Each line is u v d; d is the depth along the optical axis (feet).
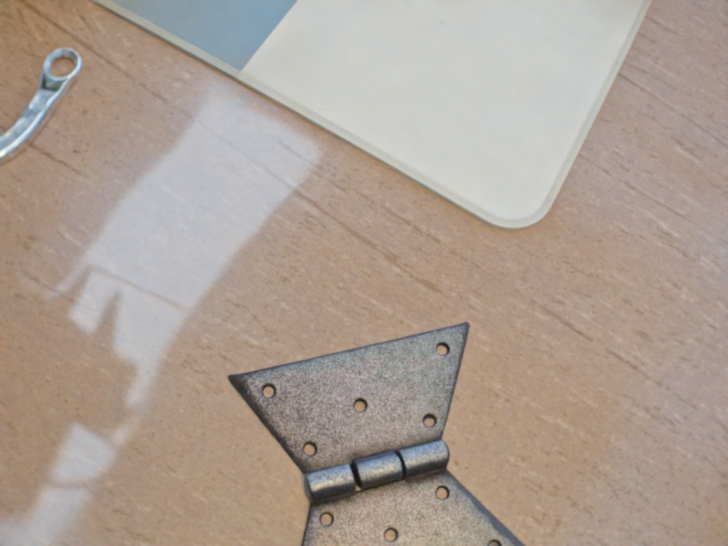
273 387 1.179
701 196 1.396
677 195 1.389
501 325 1.265
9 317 1.164
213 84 1.338
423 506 1.149
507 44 1.432
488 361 1.243
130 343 1.178
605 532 1.177
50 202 1.232
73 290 1.192
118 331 1.181
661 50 1.494
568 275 1.309
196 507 1.114
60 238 1.215
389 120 1.346
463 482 1.177
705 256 1.357
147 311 1.198
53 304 1.180
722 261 1.359
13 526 1.065
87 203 1.240
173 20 1.358
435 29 1.421
